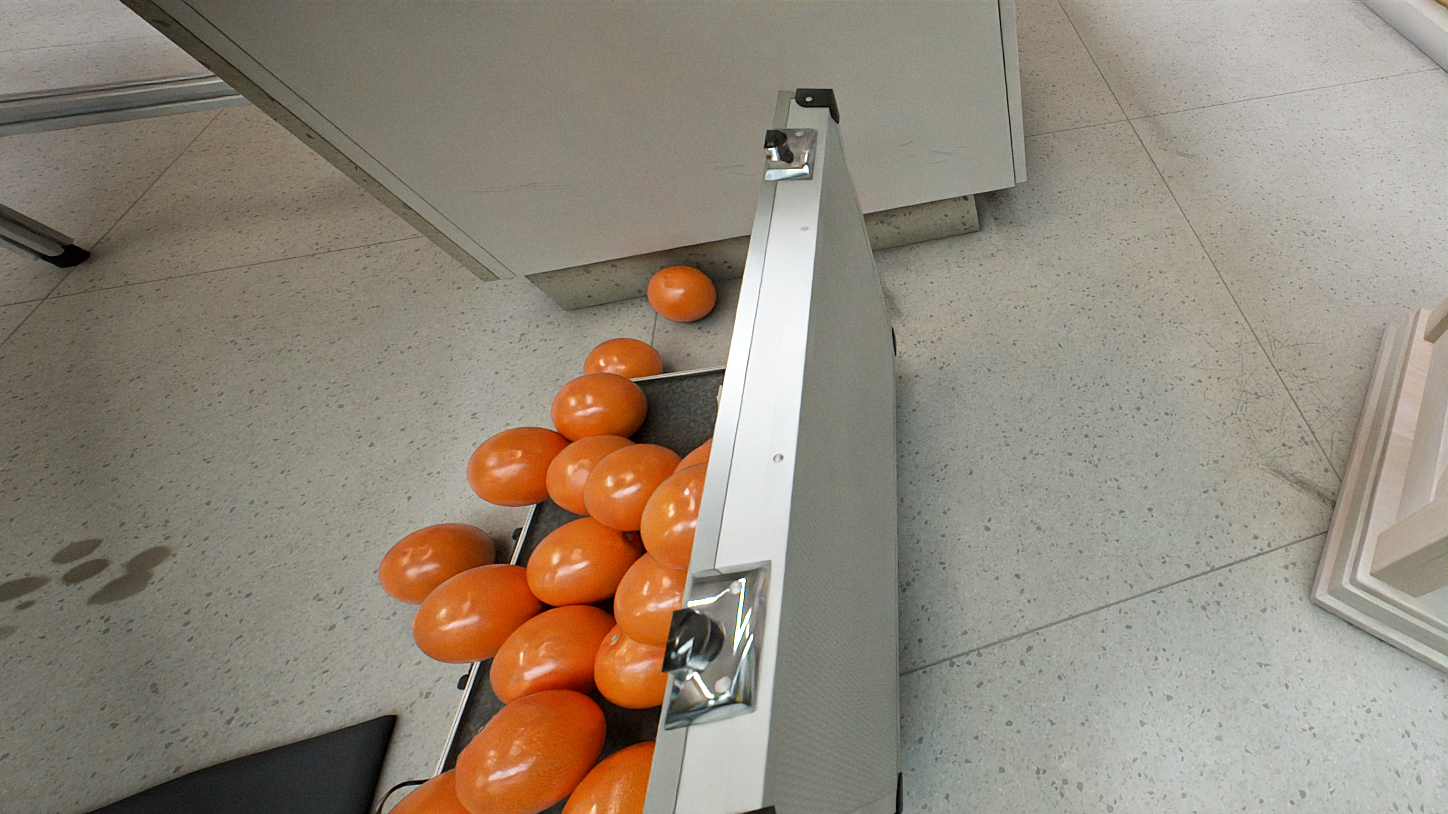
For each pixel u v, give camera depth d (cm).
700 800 18.4
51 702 51.2
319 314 76.4
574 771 38.6
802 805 22.4
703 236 72.6
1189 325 78.9
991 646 55.7
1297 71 117.6
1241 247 87.9
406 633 55.0
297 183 91.0
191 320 75.4
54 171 91.2
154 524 60.3
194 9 43.7
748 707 19.7
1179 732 52.0
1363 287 83.8
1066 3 132.2
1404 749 51.7
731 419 26.0
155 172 91.6
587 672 43.6
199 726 50.5
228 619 55.4
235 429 66.7
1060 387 72.7
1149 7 132.0
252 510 61.4
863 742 33.4
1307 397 72.7
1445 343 64.9
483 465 50.0
